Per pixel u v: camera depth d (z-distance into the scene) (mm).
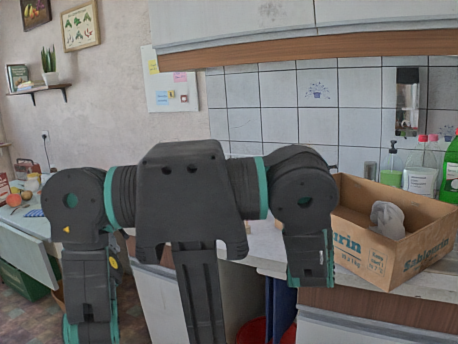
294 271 513
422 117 1001
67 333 409
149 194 391
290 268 511
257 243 839
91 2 1576
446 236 641
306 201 434
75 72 1829
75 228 407
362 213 938
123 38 1562
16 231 1352
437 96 956
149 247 413
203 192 391
